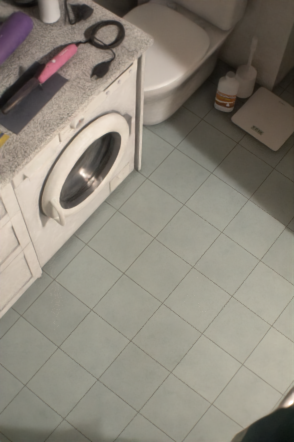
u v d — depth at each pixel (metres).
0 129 1.841
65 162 2.076
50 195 2.134
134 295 2.596
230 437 2.381
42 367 2.470
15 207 1.969
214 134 2.902
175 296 2.598
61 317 2.551
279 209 2.763
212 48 2.590
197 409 2.421
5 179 1.778
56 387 2.441
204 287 2.616
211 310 2.579
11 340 2.508
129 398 2.432
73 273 2.625
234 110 2.958
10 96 1.884
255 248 2.689
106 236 2.693
